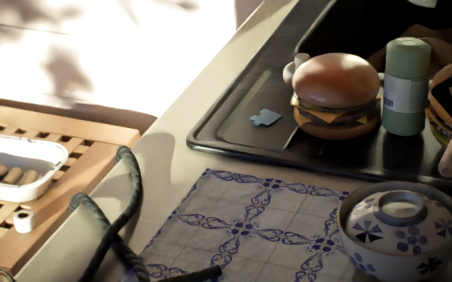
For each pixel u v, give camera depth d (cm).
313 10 147.0
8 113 208.0
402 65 113.2
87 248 103.5
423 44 114.1
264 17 147.3
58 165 180.9
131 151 116.1
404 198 96.5
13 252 169.4
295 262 100.0
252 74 131.6
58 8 198.6
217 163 115.6
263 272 98.9
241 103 125.9
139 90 201.1
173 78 196.6
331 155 115.6
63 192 183.4
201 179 112.8
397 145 116.8
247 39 141.6
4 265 166.7
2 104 216.5
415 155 114.9
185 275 97.4
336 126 117.1
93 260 99.7
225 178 112.8
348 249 94.2
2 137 189.8
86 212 108.7
